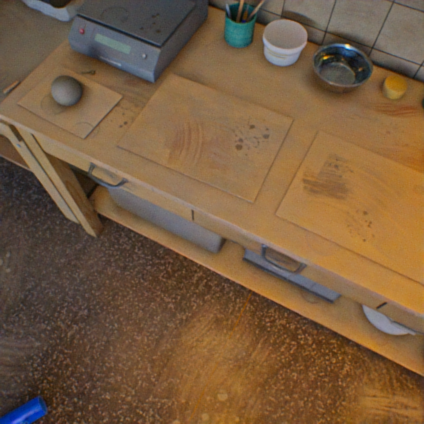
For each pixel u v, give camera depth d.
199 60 1.209
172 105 1.118
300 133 1.090
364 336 1.505
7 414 1.469
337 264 0.917
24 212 1.931
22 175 2.027
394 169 1.036
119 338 1.671
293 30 1.176
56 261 1.820
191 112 1.108
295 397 1.583
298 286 1.574
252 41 1.246
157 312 1.725
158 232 1.682
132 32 1.114
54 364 1.618
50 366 1.614
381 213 0.975
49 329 1.681
